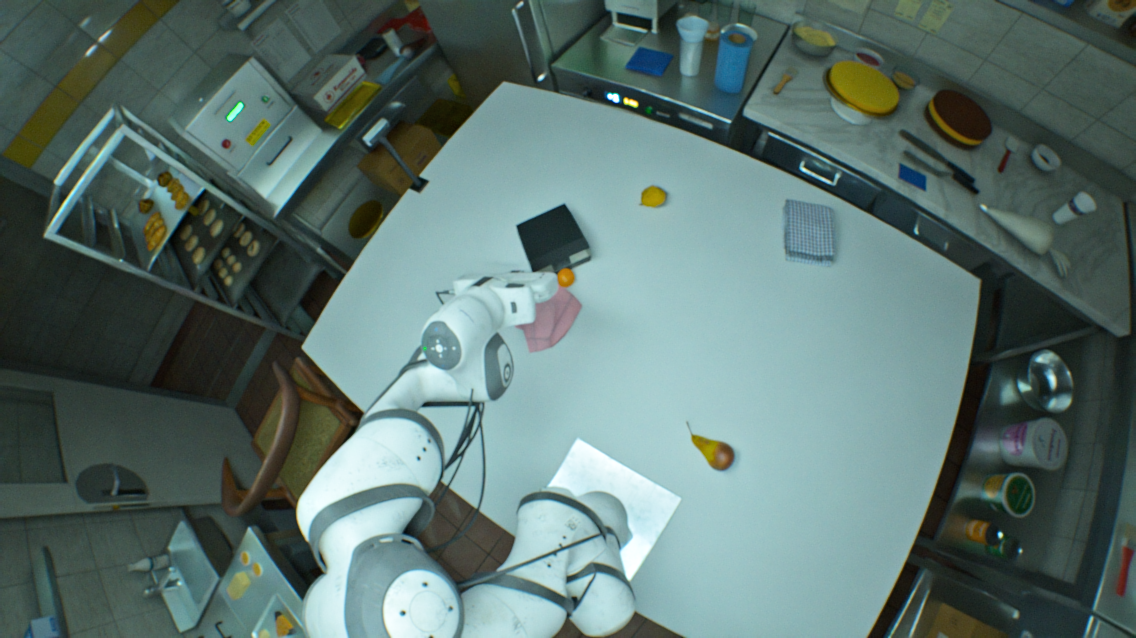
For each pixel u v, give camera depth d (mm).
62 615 541
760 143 1891
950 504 1151
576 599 439
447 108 2403
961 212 883
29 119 698
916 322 831
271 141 1321
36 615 527
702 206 1053
